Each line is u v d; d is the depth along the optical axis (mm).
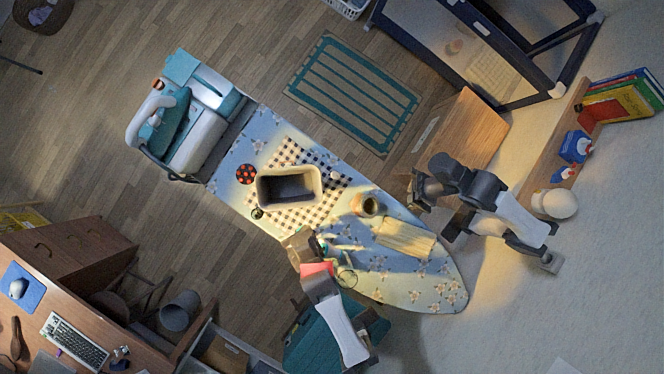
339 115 1842
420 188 634
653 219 610
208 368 1421
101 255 1396
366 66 1840
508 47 1171
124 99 1711
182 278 1808
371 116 1860
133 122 621
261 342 1879
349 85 1837
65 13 1592
